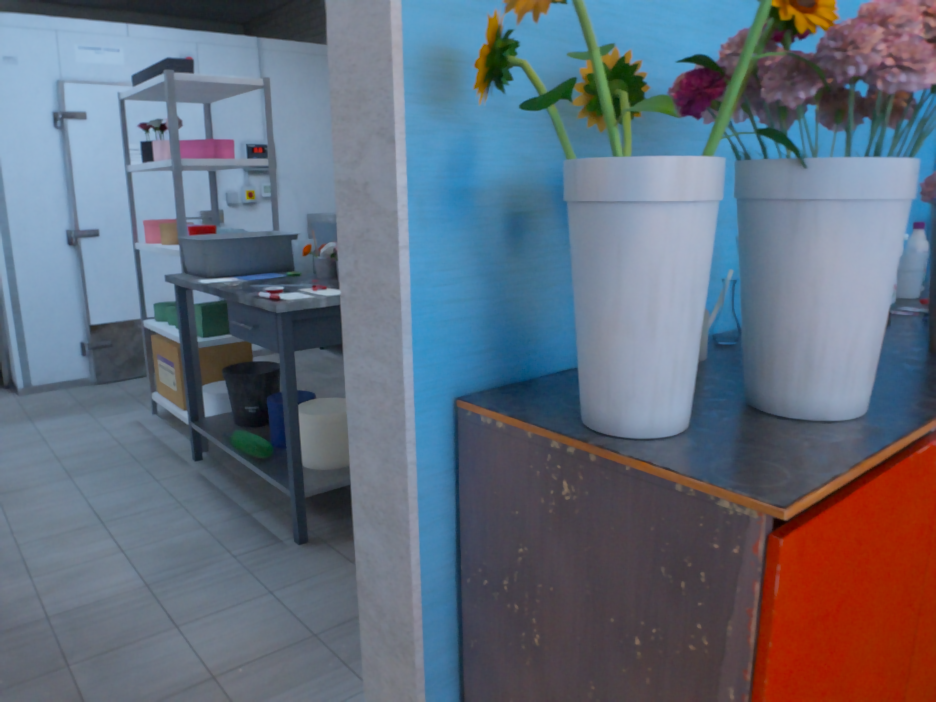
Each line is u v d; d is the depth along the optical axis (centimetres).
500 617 128.4
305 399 305.9
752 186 109.3
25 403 446.2
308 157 566.7
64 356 477.2
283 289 272.0
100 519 285.2
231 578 240.7
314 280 294.2
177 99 389.4
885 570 110.3
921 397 123.4
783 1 95.9
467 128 123.0
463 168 123.8
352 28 118.8
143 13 683.4
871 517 102.3
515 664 127.1
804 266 106.0
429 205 120.5
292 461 255.9
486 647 133.2
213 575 242.6
